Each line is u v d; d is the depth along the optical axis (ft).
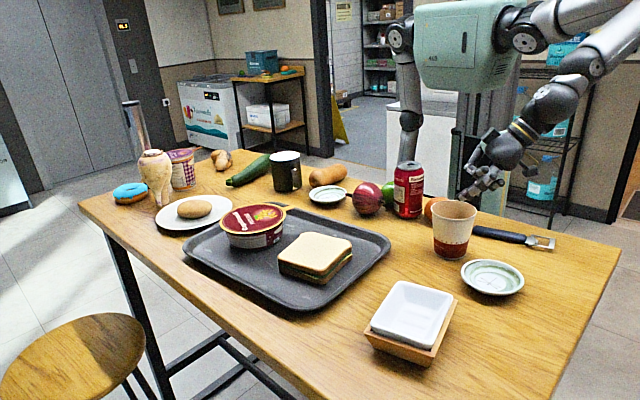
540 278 2.185
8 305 7.589
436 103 9.586
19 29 12.179
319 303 2.038
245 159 4.552
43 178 13.262
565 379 5.134
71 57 13.329
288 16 12.887
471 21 3.796
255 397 5.268
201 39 16.023
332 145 14.060
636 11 2.340
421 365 1.700
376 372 1.702
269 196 3.526
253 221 2.702
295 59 13.364
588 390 4.967
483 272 2.227
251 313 2.118
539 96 2.408
